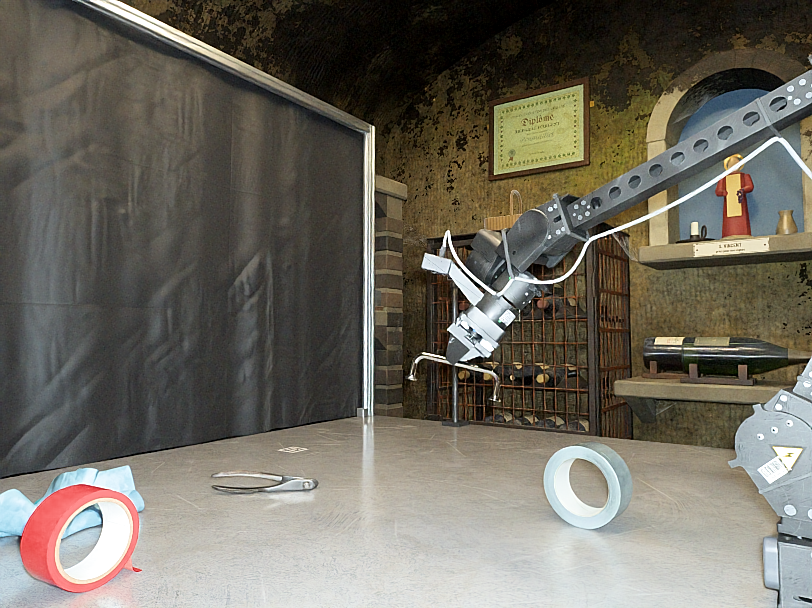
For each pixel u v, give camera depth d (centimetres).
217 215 150.3
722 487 100.4
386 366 215.1
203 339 144.3
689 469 114.1
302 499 93.0
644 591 59.3
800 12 189.8
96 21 125.5
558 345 233.4
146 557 68.5
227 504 90.3
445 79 271.6
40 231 115.2
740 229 184.8
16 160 112.3
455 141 267.1
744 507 88.6
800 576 53.6
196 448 135.9
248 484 102.6
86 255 121.3
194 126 144.4
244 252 157.3
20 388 111.4
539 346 238.1
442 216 269.4
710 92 196.8
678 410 206.3
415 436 152.3
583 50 232.0
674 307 208.6
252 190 159.6
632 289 217.7
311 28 222.5
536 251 77.5
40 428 113.5
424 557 68.5
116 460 122.6
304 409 174.4
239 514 85.2
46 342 114.9
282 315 168.1
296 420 170.2
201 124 146.0
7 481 104.7
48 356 115.0
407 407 276.5
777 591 59.3
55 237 116.8
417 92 278.6
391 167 288.7
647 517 83.7
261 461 121.6
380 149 288.0
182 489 99.2
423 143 277.7
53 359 115.6
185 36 138.7
